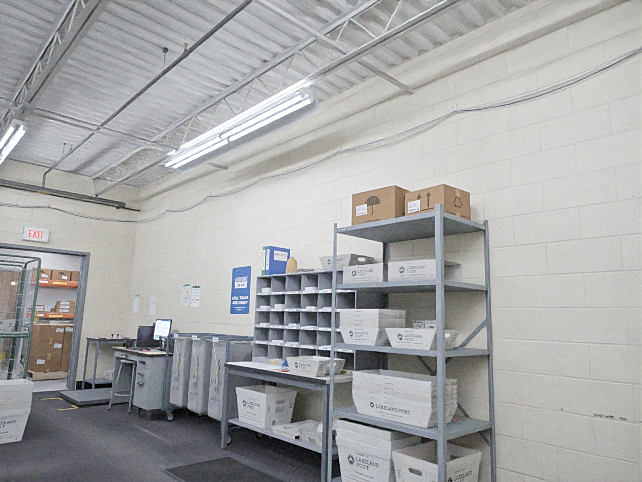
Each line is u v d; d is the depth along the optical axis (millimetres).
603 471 2505
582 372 2644
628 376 2480
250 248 5315
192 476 3381
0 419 4102
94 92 4683
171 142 6029
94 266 7462
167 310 6673
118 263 7727
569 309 2740
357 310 3180
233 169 5840
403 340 2867
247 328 5142
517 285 2987
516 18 3249
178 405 4954
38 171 7046
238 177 5724
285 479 3402
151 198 7680
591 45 2853
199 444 4263
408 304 3594
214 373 4534
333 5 3265
